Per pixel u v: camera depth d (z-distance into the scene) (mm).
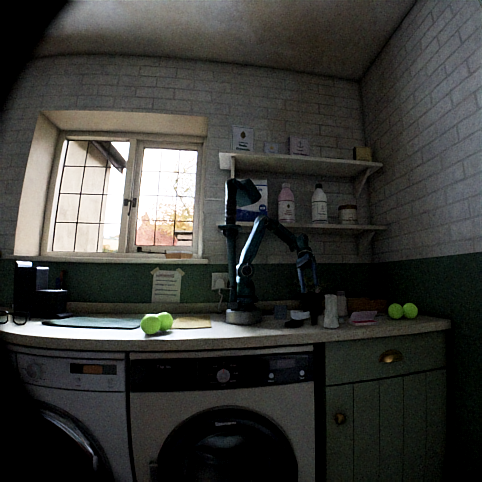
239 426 796
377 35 1476
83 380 753
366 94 1785
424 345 1018
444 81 1090
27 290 1000
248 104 1662
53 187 1542
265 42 1531
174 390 824
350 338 923
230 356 882
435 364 1015
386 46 1530
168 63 1593
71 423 697
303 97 1758
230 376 839
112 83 1493
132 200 1624
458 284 1015
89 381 757
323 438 897
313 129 1733
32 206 1383
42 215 1483
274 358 898
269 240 1545
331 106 1794
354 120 1816
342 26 1421
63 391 733
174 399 810
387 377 974
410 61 1314
